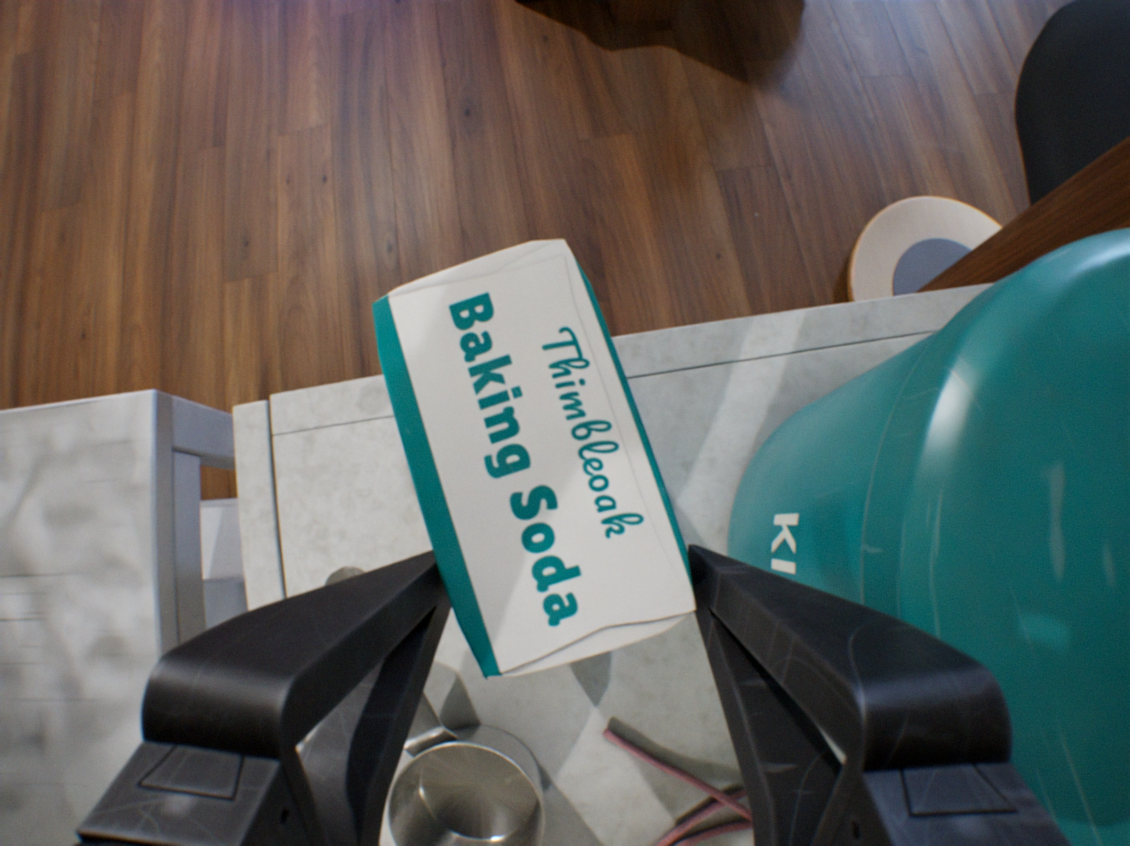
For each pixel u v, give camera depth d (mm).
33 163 1335
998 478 85
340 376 1163
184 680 69
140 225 1269
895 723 62
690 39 1237
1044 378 87
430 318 129
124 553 270
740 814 210
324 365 1170
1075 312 88
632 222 1170
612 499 120
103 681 260
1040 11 1189
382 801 97
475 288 130
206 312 1213
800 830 86
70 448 282
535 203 1193
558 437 123
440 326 129
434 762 221
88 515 275
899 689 64
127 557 270
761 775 92
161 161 1295
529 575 119
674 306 1134
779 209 1152
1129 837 74
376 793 95
